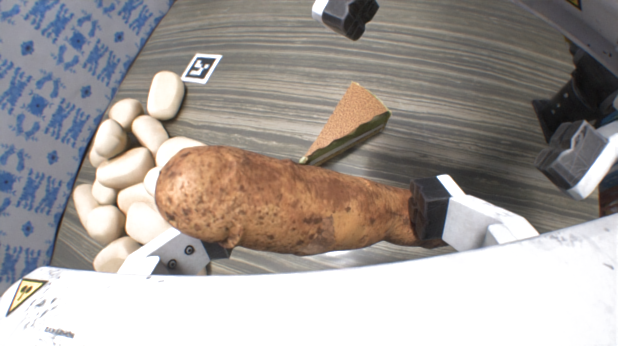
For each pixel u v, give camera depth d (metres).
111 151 0.314
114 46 0.476
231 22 0.500
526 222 0.059
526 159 0.310
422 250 0.302
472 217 0.071
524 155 0.312
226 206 0.061
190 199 0.057
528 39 0.371
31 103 0.328
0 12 0.217
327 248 0.083
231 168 0.064
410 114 0.361
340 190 0.083
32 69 0.309
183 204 0.057
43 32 0.304
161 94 0.401
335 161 0.358
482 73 0.364
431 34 0.404
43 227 0.388
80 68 0.402
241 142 0.393
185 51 0.497
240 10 0.510
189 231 0.062
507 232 0.058
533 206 0.289
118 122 0.338
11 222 0.318
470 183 0.316
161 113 0.399
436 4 0.428
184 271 0.083
